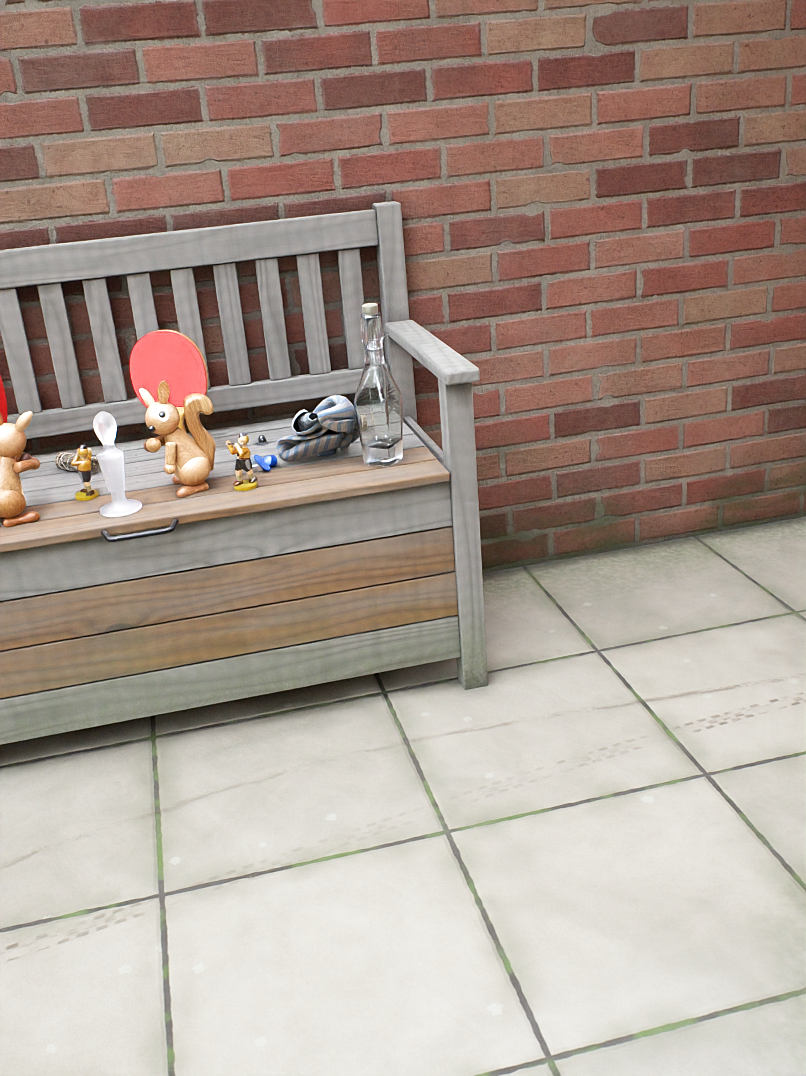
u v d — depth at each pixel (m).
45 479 2.053
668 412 2.537
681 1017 1.337
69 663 1.888
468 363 1.857
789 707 1.947
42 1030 1.400
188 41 2.016
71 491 1.976
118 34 1.984
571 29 2.168
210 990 1.440
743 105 2.307
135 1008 1.422
